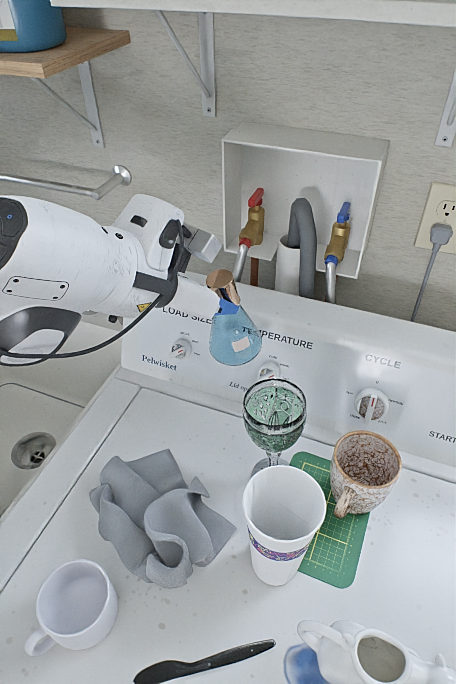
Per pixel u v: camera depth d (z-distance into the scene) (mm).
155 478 709
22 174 1016
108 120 850
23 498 692
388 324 730
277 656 540
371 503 614
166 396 829
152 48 735
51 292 393
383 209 767
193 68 673
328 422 771
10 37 610
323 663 500
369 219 699
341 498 593
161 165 871
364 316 745
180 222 475
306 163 761
